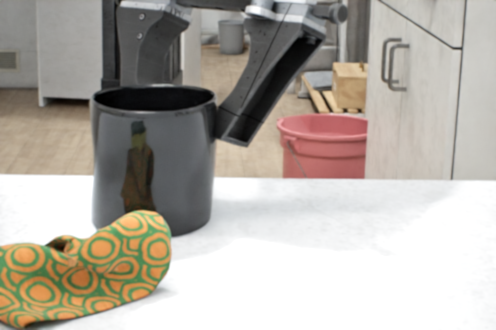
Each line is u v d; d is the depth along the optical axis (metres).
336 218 0.615
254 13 0.572
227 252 0.554
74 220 0.601
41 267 0.469
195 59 4.307
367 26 5.030
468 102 1.706
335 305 0.486
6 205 0.625
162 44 0.650
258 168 3.380
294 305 0.486
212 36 5.973
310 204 0.641
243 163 3.437
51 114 4.100
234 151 3.588
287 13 0.575
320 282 0.515
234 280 0.515
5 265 0.468
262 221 0.607
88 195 0.649
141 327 0.457
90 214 0.612
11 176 0.687
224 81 4.856
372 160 2.462
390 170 2.227
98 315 0.469
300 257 0.549
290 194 0.661
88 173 3.279
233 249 0.559
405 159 2.064
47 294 0.472
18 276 0.467
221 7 0.615
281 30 0.571
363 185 0.684
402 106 2.100
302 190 0.670
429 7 1.850
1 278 0.464
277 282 0.514
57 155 3.487
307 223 0.605
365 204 0.643
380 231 0.593
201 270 0.528
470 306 0.487
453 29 1.672
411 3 2.011
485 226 0.605
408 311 0.481
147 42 0.640
